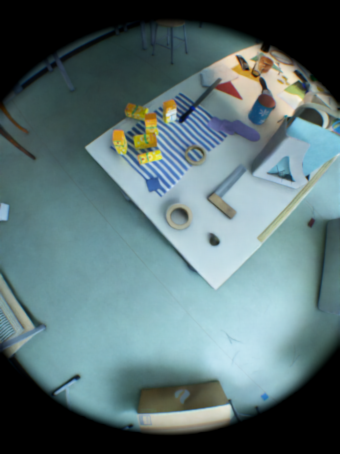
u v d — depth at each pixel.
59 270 1.468
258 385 1.308
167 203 0.807
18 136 1.713
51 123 1.740
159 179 0.827
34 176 1.625
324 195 1.630
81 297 1.431
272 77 0.972
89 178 1.625
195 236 0.781
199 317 1.416
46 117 1.756
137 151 0.853
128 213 1.568
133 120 0.888
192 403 1.090
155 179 0.820
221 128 0.863
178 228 0.761
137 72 1.880
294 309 1.431
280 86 0.959
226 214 0.788
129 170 0.835
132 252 1.506
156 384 1.311
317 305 1.436
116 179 0.826
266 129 0.891
